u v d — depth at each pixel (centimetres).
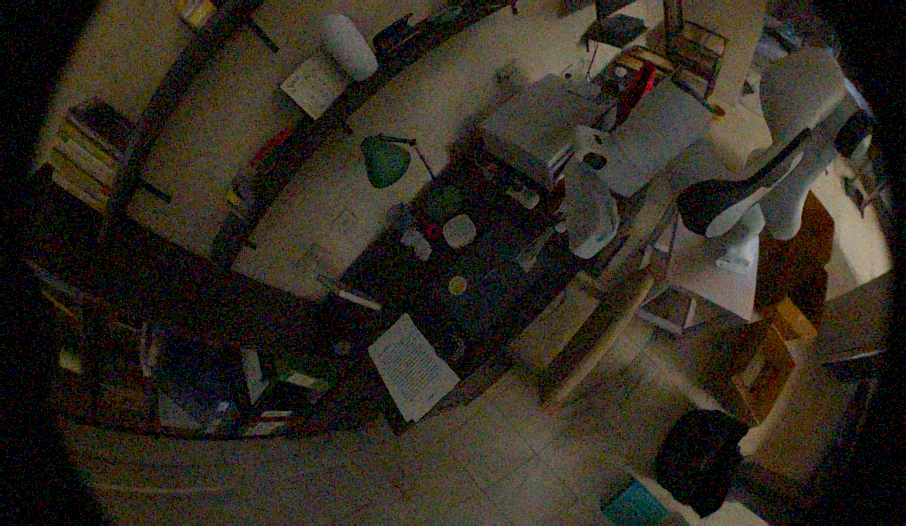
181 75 20.6
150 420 34.1
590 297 90.0
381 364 81.9
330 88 49.0
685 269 63.2
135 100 19.7
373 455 140.8
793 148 10.9
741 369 64.0
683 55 111.3
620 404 105.5
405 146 86.4
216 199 52.1
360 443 144.9
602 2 60.8
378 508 101.2
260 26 33.6
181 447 46.7
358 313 93.6
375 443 143.9
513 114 81.3
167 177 37.2
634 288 48.9
